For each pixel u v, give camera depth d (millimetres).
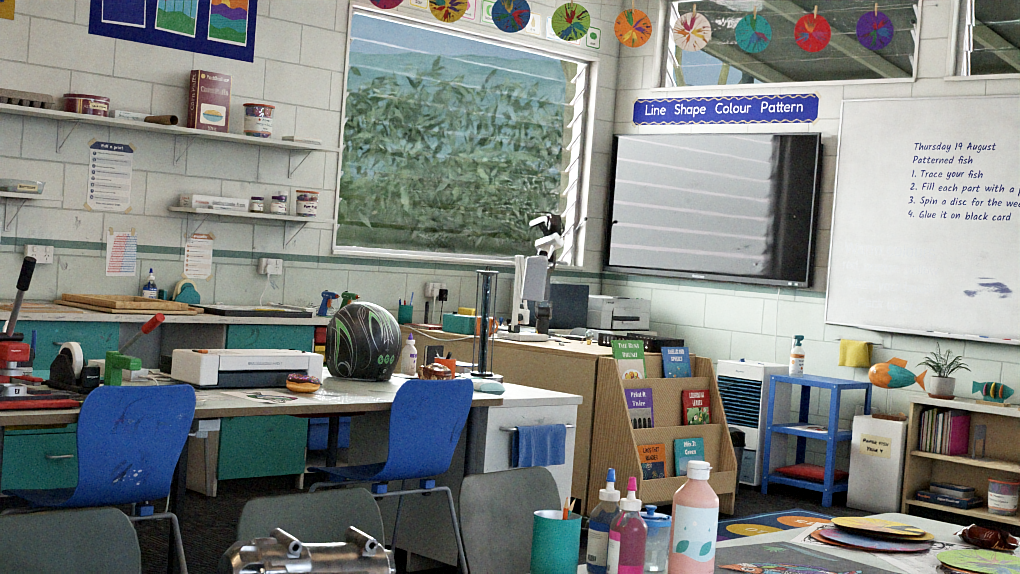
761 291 7616
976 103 6744
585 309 7692
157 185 6208
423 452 4230
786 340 7490
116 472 3481
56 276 5891
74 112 5714
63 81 5849
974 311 6716
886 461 6717
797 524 6255
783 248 7435
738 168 7661
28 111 5511
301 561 1664
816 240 7377
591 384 6106
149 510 3640
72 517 2105
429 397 4178
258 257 6627
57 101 5837
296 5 6679
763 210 7534
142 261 6182
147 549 4873
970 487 6616
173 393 3530
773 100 7600
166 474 3598
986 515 6380
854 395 7184
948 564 2468
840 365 7175
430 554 4754
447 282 7525
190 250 6353
